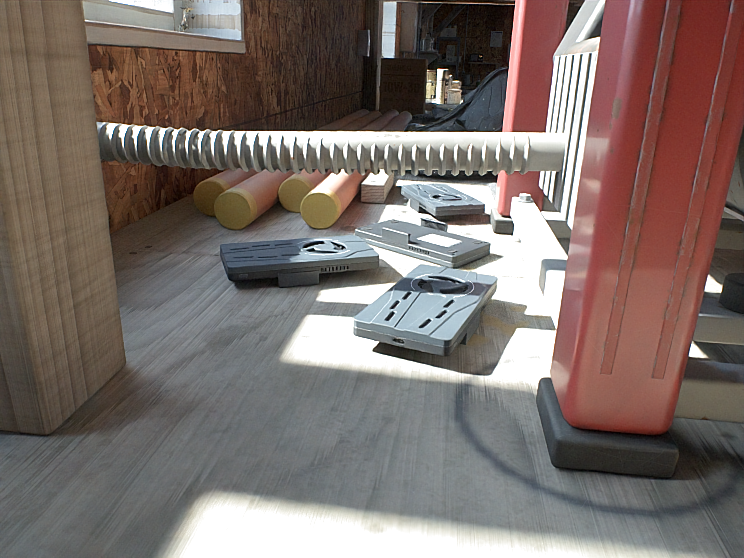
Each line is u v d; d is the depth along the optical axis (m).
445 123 1.227
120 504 0.283
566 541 0.270
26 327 0.306
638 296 0.283
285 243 0.612
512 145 0.458
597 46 0.404
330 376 0.408
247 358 0.428
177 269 0.604
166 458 0.317
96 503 0.283
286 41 1.445
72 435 0.333
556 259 0.507
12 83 0.280
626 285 0.281
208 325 0.479
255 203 0.752
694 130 0.255
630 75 0.252
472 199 0.847
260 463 0.317
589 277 0.288
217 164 0.485
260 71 1.265
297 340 0.459
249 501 0.289
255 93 1.244
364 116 1.862
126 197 0.764
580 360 0.301
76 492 0.290
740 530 0.279
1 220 0.285
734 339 0.409
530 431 0.353
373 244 0.702
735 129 0.253
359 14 2.523
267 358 0.429
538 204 0.757
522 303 0.547
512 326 0.497
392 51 4.120
